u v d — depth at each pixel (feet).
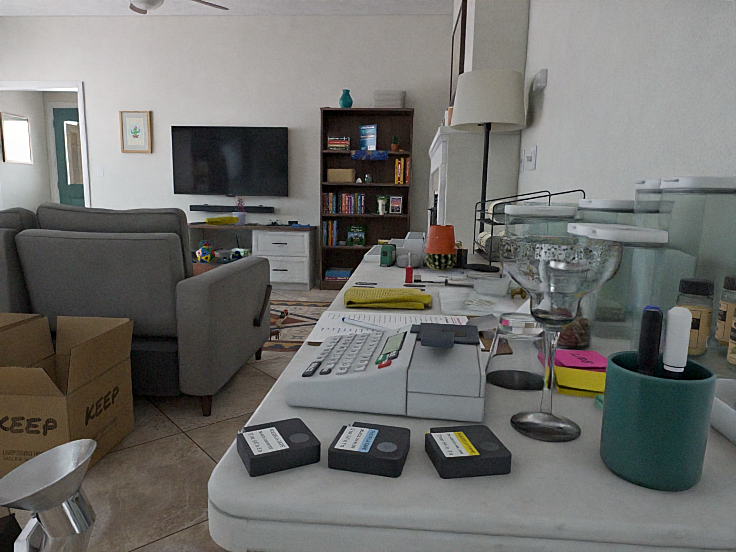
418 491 1.354
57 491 3.244
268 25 17.087
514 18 9.096
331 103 17.336
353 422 1.756
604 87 5.410
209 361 7.110
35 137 21.930
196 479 5.785
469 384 1.737
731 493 1.375
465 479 1.416
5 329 6.240
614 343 2.790
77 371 5.594
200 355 7.087
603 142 5.388
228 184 17.709
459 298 3.802
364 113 16.929
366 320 3.124
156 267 7.099
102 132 18.063
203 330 7.033
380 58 16.993
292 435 1.531
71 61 17.750
